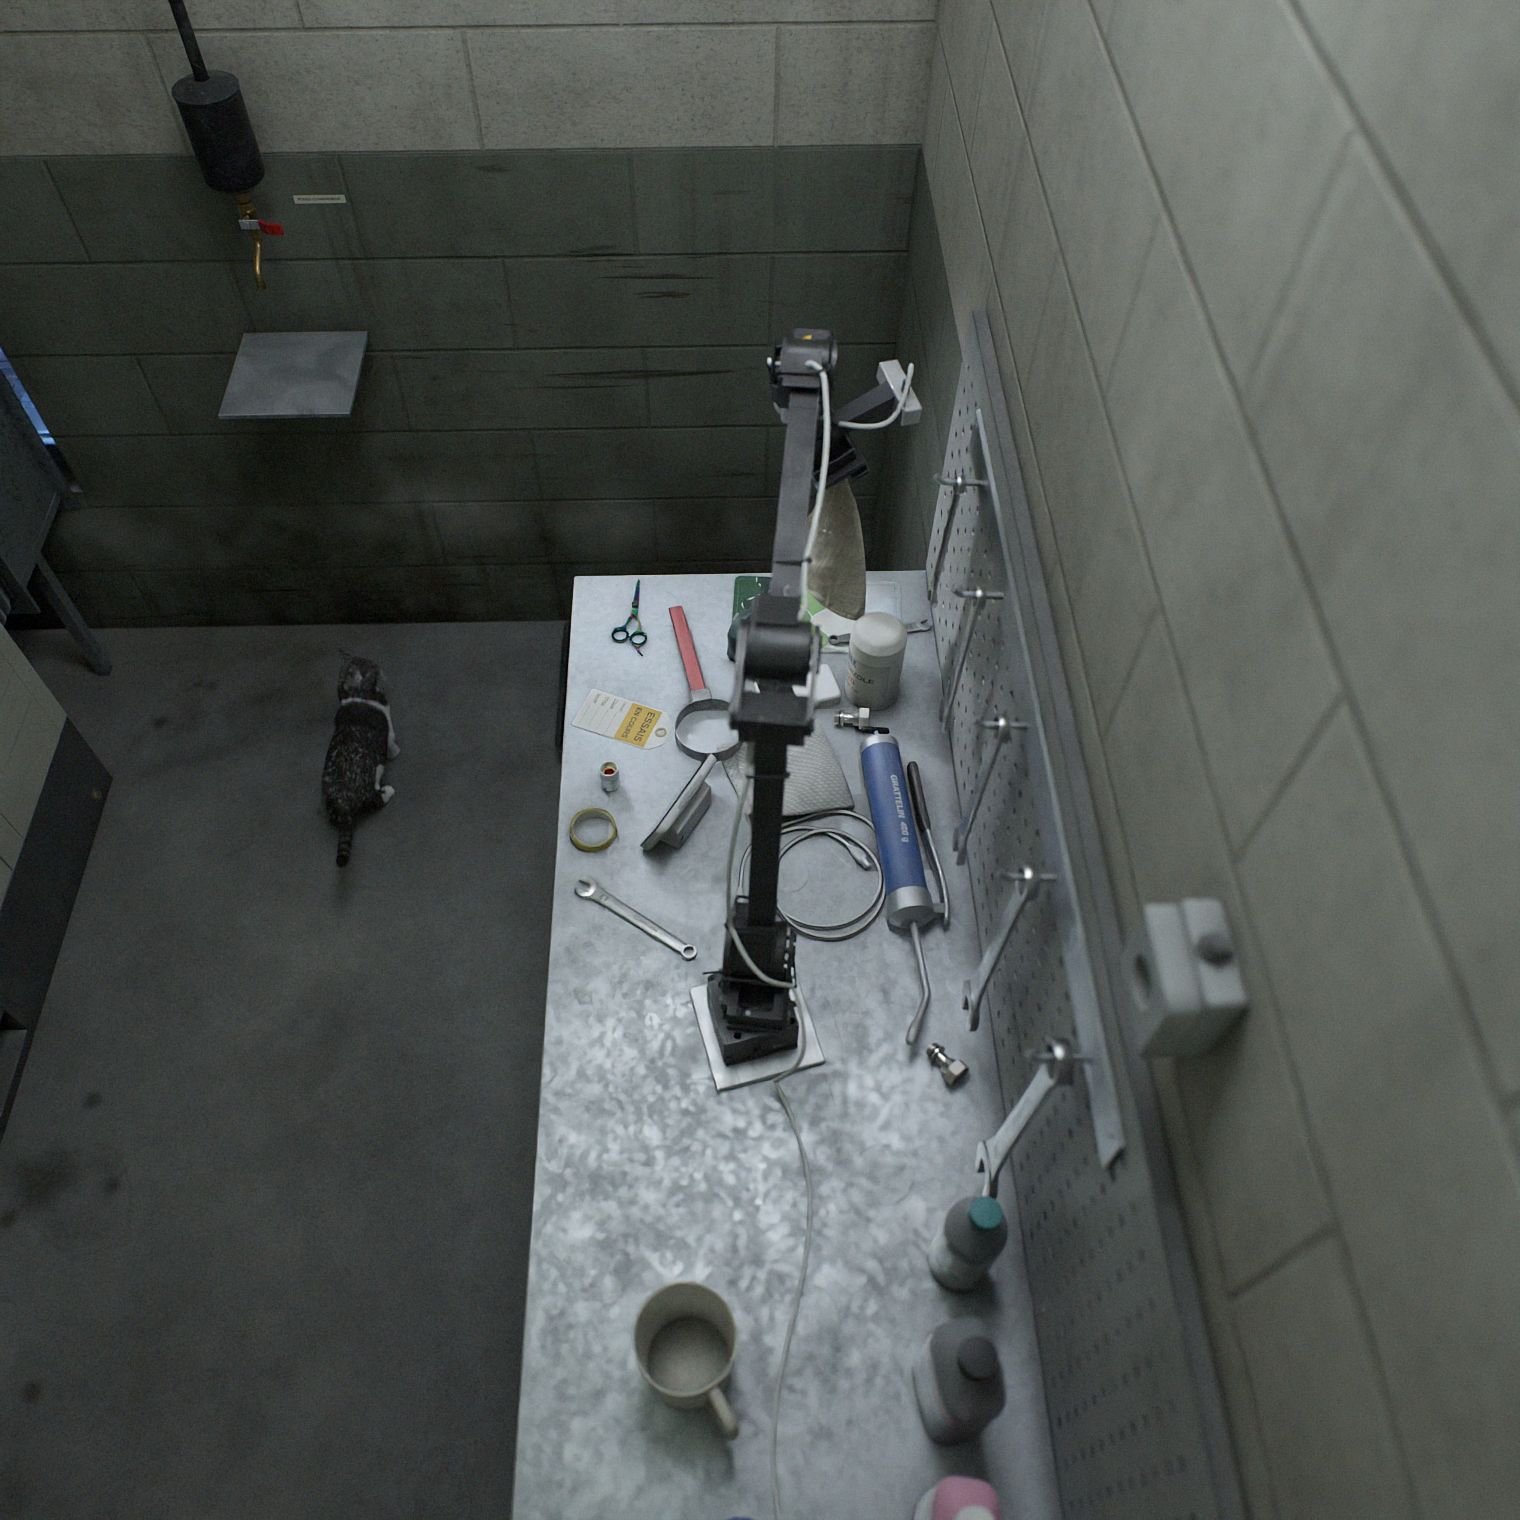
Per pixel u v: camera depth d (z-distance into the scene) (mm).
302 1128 2421
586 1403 1385
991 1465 1350
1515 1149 584
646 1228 1489
